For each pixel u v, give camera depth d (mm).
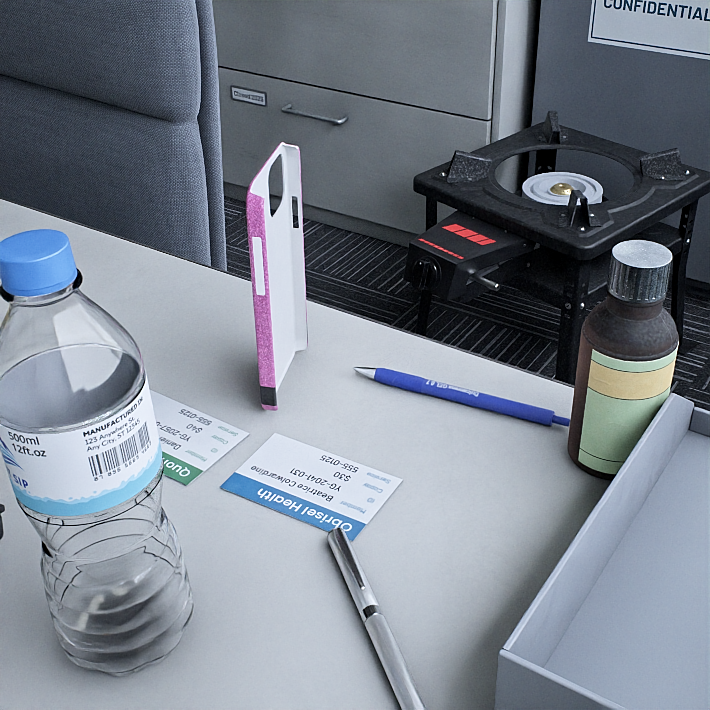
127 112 920
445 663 443
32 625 468
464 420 589
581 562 436
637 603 464
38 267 342
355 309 2145
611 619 457
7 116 1009
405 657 447
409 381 609
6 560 503
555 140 1930
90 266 759
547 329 2059
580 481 541
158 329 681
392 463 558
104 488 377
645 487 511
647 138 2006
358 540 508
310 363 642
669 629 451
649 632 450
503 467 553
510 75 2046
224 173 2573
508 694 383
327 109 2282
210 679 440
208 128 907
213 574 492
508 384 618
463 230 1689
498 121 2070
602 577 478
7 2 931
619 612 460
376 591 480
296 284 626
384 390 616
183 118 886
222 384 626
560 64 2033
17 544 513
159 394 617
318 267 2304
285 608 472
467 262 1605
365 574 489
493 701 426
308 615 468
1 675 445
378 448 569
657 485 531
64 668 447
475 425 584
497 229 1689
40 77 956
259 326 559
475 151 1904
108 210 964
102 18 863
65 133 964
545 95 2085
